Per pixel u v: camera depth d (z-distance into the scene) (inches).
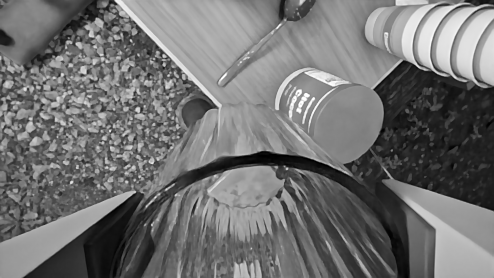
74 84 43.02
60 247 2.47
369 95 17.58
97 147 47.23
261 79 20.05
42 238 2.66
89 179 48.21
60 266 2.44
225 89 19.42
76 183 48.10
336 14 20.28
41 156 44.51
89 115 45.29
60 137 44.87
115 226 3.17
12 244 2.58
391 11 19.63
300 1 18.97
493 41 14.11
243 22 18.31
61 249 2.46
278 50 19.74
